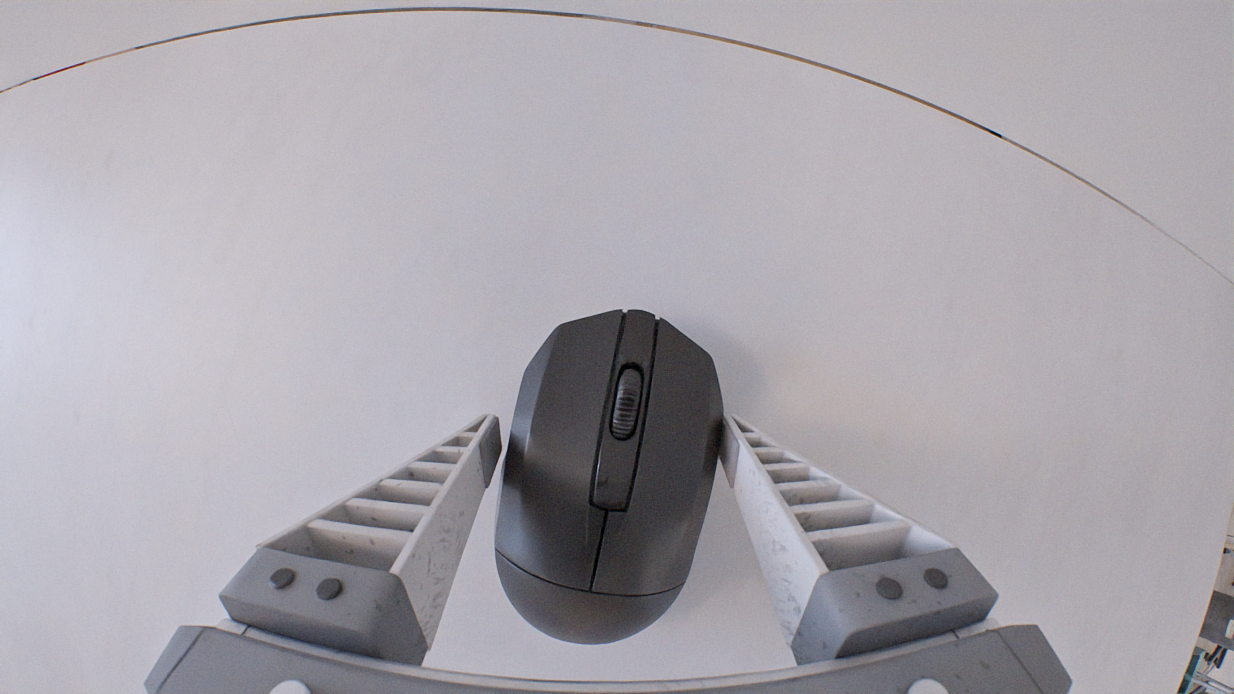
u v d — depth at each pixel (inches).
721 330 5.47
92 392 4.99
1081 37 3.25
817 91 5.73
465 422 5.29
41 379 4.91
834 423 5.46
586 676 5.15
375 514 3.04
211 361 5.17
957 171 5.77
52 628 4.52
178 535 4.96
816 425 5.45
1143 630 5.52
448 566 3.18
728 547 5.32
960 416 5.55
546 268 5.43
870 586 2.22
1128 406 5.74
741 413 5.42
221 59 5.42
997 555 5.46
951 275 5.66
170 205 5.25
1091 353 5.74
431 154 5.46
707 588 5.28
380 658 1.99
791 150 5.65
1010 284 5.71
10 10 2.94
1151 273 5.96
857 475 5.44
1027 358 5.66
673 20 5.51
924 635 2.02
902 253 5.64
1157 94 3.25
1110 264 5.88
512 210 5.45
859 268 5.59
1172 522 5.69
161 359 5.12
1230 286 6.22
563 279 5.43
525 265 5.42
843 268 5.58
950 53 4.60
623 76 5.62
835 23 4.83
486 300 5.38
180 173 5.29
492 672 5.10
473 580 5.17
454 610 5.13
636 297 5.45
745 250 5.54
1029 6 3.27
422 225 5.40
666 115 5.60
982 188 5.78
